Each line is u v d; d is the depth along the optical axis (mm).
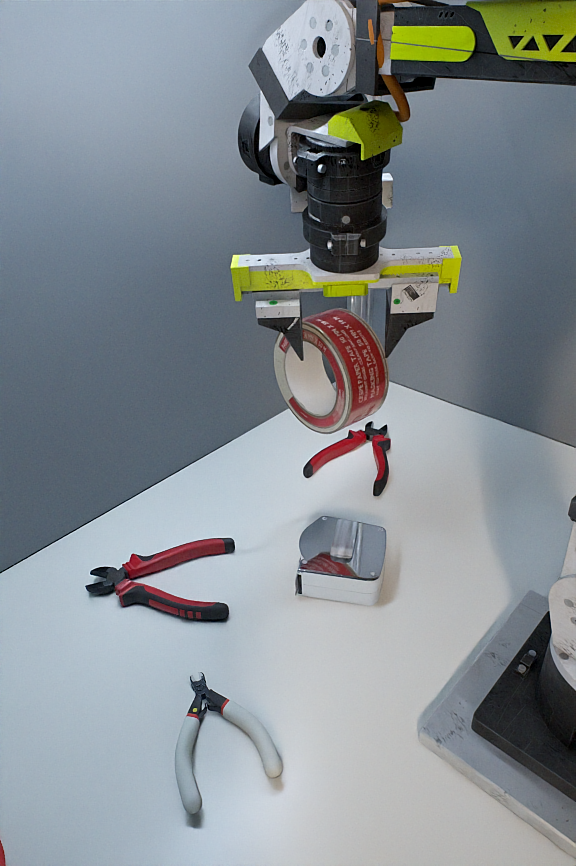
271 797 459
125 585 625
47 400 639
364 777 469
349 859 423
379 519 720
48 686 547
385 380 577
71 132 562
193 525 723
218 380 813
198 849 431
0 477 630
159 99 614
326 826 441
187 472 813
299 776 472
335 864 421
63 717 521
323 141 426
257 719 495
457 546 677
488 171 756
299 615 604
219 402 829
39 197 561
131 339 689
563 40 286
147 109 609
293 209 547
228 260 754
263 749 471
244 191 735
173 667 559
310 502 751
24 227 561
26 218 559
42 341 612
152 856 429
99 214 610
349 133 409
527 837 430
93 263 623
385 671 547
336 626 591
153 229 661
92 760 488
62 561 680
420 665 551
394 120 421
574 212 707
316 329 557
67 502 702
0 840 439
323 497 758
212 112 665
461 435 864
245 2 648
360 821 443
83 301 630
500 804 449
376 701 523
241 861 424
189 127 650
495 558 660
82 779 476
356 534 644
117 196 617
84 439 689
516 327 816
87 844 437
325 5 372
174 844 435
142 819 450
